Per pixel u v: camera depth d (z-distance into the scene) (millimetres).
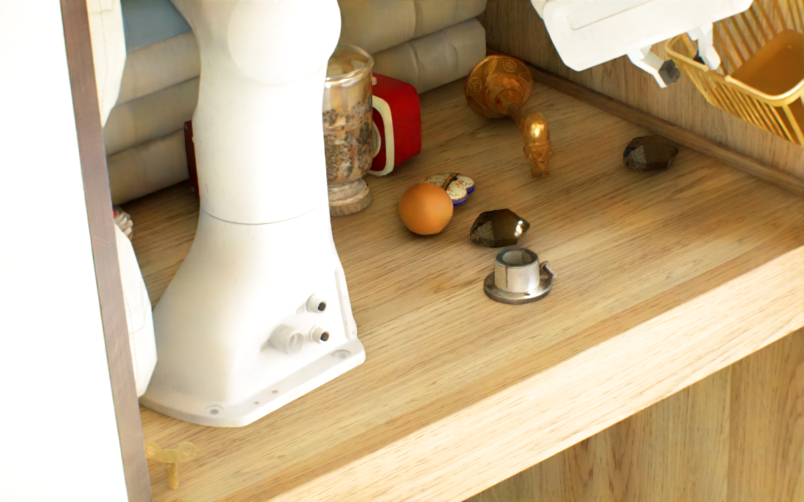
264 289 1760
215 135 1727
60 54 1294
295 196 1757
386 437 1714
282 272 1769
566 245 1996
